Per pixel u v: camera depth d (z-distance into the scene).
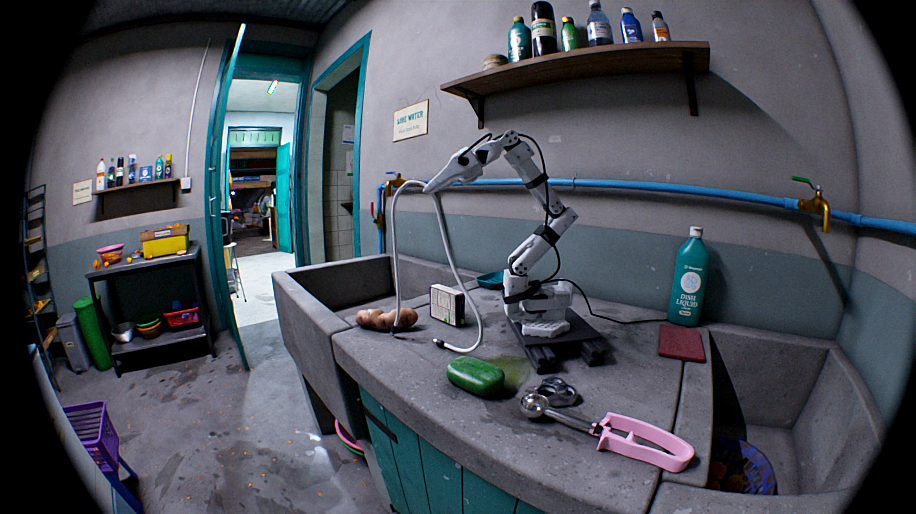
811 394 0.278
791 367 0.349
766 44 0.312
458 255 1.123
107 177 0.782
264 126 4.623
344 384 0.564
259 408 1.111
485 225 1.019
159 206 1.283
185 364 1.216
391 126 1.322
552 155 0.822
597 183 0.710
